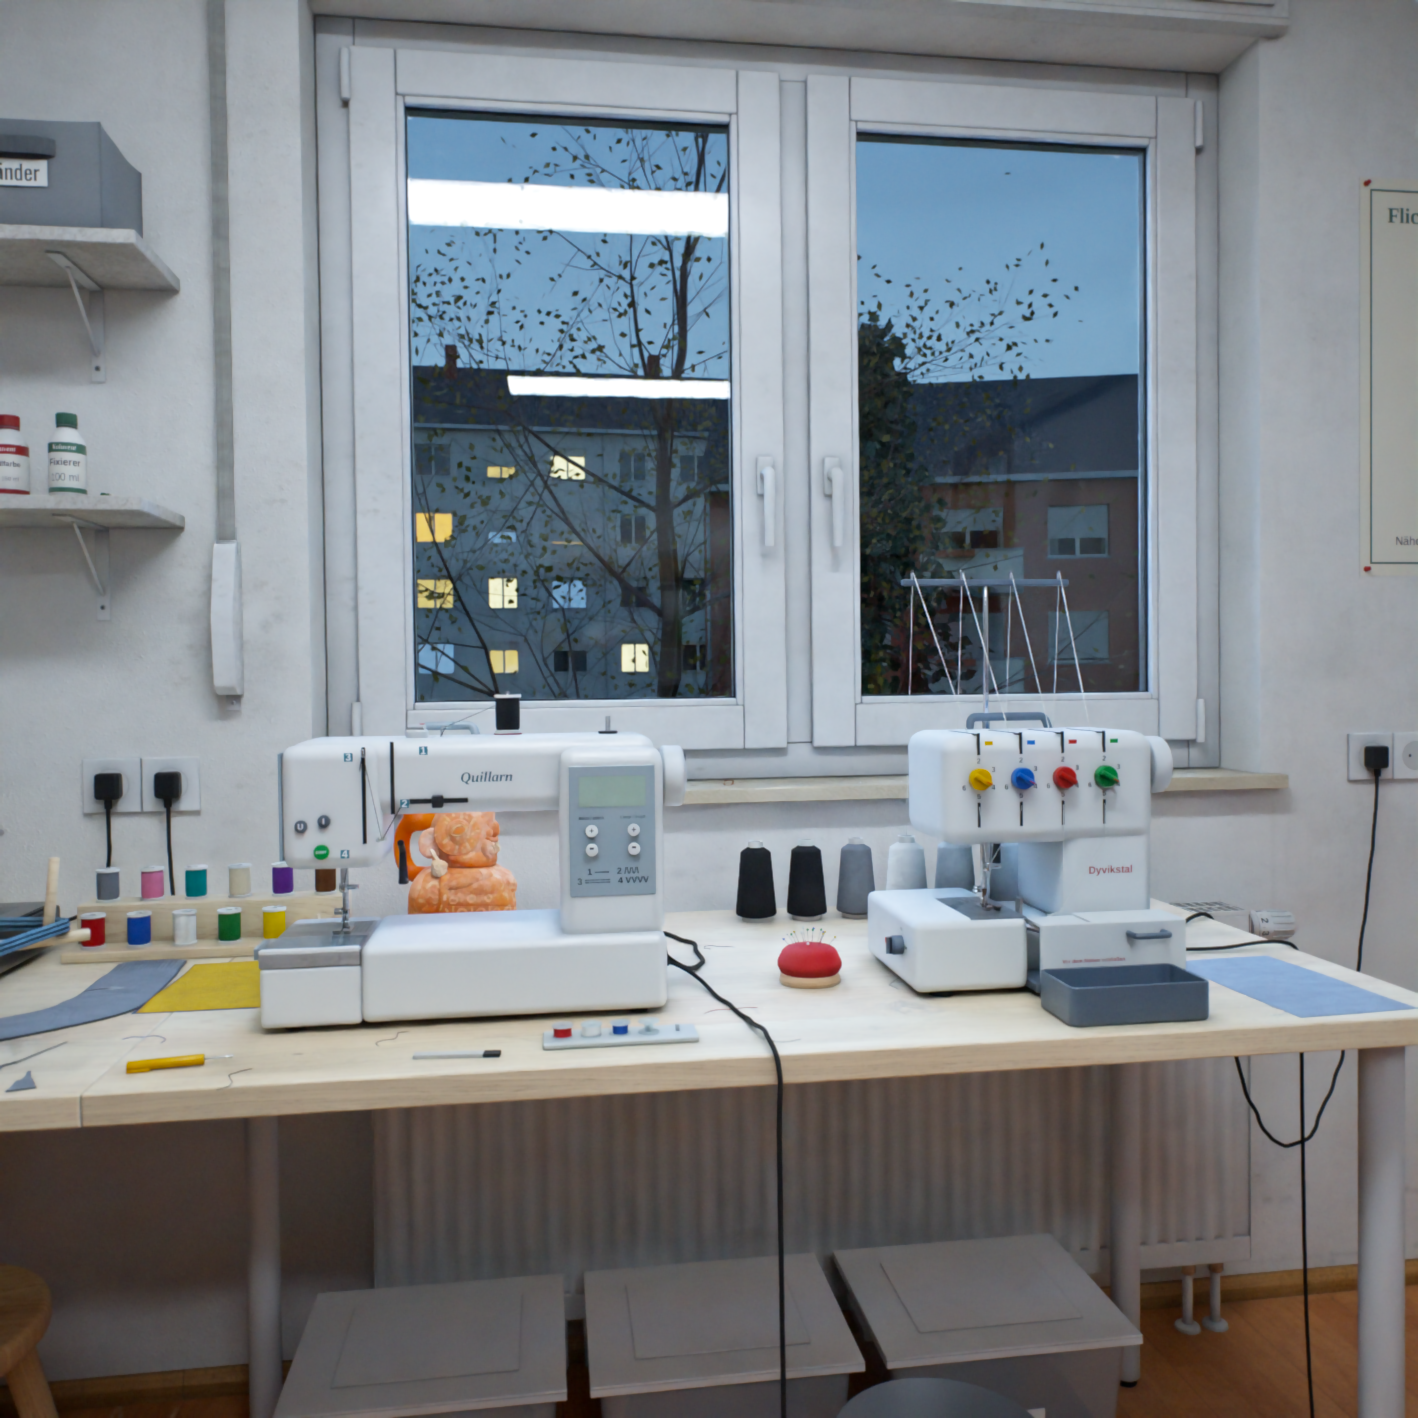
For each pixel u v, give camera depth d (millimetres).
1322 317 2054
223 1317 1824
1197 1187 1923
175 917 1514
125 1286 1803
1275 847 2061
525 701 1979
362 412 1926
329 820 1203
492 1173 1759
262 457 1808
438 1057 1094
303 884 1829
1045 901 1400
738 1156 1813
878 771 2080
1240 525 2102
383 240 1925
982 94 2065
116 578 1781
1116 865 1353
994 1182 1867
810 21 1962
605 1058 1089
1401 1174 1235
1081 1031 1154
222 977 1401
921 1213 1856
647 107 1984
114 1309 1801
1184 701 2141
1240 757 2112
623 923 1234
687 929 1644
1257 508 2051
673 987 1336
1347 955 2084
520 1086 1063
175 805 1791
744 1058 1092
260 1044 1143
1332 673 2070
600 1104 1776
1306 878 2070
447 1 1892
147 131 1775
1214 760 2171
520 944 1206
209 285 1792
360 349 1924
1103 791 1344
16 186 1582
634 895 1235
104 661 1781
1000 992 1299
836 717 2049
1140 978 1255
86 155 1594
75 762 1778
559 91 1961
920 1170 1853
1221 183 2145
